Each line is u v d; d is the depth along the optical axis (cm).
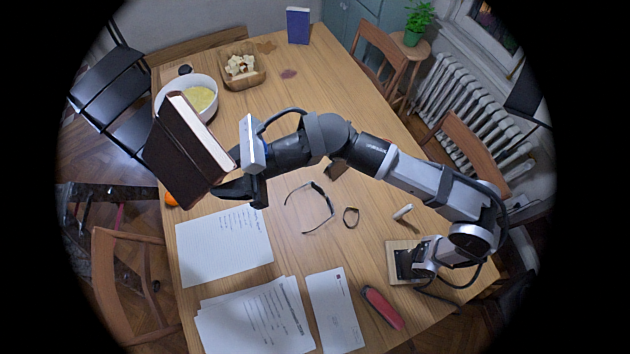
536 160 105.9
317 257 67.5
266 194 35.1
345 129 30.2
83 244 80.2
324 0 181.9
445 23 131.5
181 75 88.9
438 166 30.4
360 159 30.7
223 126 88.8
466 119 132.6
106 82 95.8
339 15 170.9
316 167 80.9
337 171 76.4
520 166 117.8
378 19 131.9
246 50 104.8
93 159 168.6
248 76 90.9
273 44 112.3
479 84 120.6
